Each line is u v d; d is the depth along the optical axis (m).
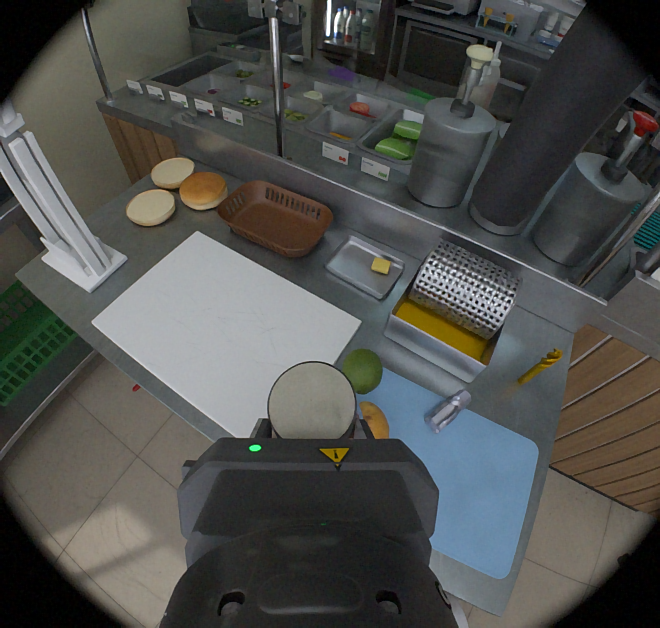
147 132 1.035
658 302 0.562
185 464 0.157
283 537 0.081
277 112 0.756
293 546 0.078
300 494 0.126
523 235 0.773
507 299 0.508
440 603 0.076
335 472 0.142
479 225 0.780
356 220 0.718
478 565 0.401
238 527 0.106
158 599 0.976
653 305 0.573
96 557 1.022
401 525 0.110
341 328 0.581
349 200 0.689
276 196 0.755
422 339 0.537
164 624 0.067
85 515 1.099
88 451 1.233
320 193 0.717
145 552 1.059
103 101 1.046
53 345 1.232
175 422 1.334
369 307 0.628
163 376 0.511
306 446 0.158
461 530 0.426
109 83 1.395
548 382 0.561
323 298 0.633
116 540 1.068
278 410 0.210
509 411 0.528
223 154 0.789
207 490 0.140
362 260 0.692
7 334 1.238
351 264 0.684
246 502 0.119
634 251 0.717
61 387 1.163
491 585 0.388
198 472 0.140
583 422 0.922
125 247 0.676
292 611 0.059
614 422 0.850
